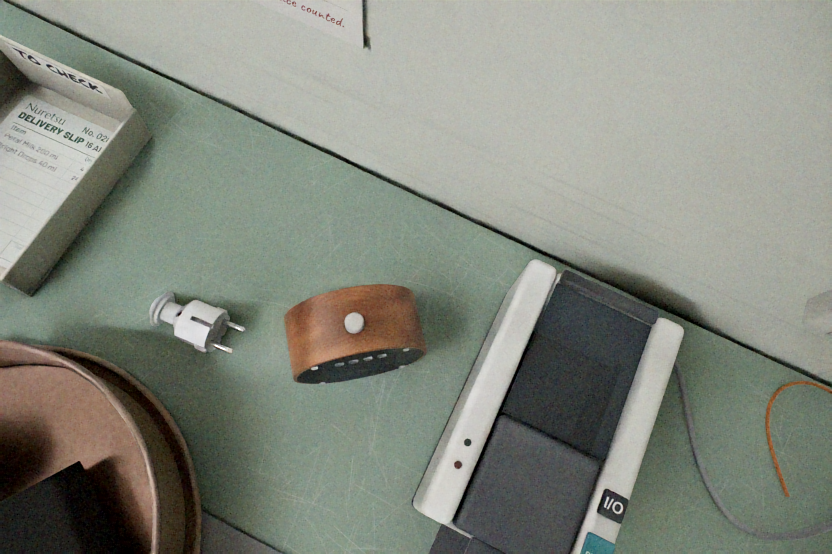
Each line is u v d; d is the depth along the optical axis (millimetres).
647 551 443
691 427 472
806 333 466
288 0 390
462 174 488
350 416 461
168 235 501
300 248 506
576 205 454
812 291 416
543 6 308
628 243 468
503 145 428
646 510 453
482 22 336
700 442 474
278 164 533
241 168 528
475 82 383
